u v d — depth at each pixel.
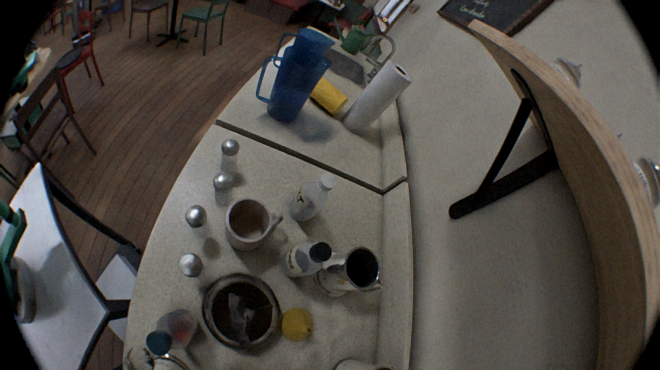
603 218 0.066
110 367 0.337
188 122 1.292
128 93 1.030
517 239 0.267
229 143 0.360
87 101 0.732
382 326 0.428
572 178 0.146
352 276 0.459
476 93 0.447
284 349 0.323
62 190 0.200
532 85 0.123
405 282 0.429
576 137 0.079
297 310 0.366
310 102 0.682
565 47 0.168
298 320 0.339
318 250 0.298
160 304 0.243
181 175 0.364
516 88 0.213
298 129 0.594
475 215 0.372
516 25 0.285
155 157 1.056
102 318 0.139
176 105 1.279
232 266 0.351
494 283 0.278
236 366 0.262
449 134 0.516
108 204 0.753
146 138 1.051
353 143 0.695
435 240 0.450
